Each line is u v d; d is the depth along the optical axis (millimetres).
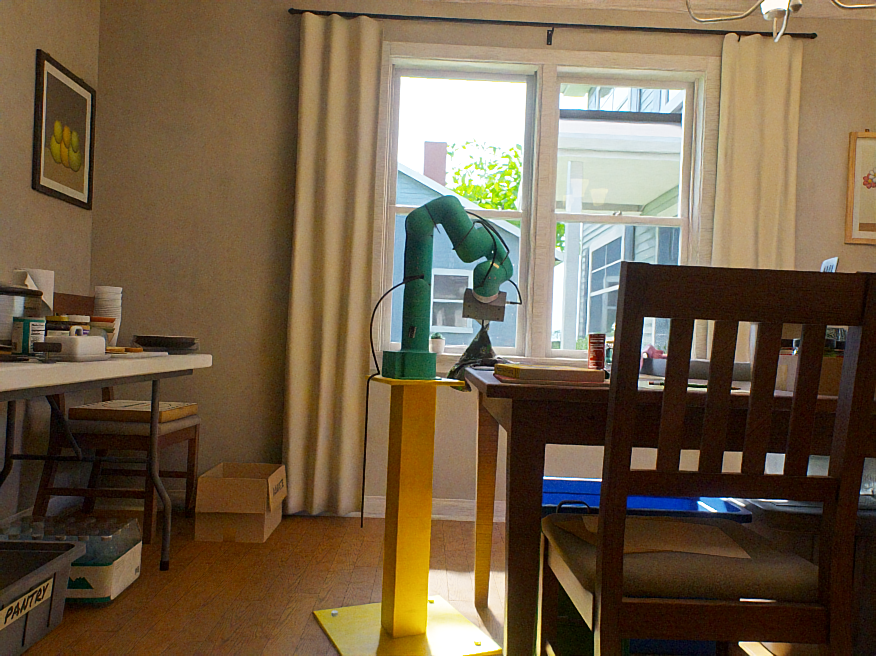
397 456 1915
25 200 2683
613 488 1109
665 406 1102
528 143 3366
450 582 2380
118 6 3216
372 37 3156
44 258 2826
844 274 1078
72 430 2686
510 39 3255
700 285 1069
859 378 1100
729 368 1098
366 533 2932
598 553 1143
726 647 1522
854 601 1884
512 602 1344
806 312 1085
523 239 3327
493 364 2036
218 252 3215
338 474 3093
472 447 3233
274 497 2828
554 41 3260
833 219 3281
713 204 3252
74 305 2904
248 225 3219
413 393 1908
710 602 1145
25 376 1395
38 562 1974
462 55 3232
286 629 1953
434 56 3229
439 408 3231
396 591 1892
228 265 3216
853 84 3289
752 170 3150
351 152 3145
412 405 1907
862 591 1889
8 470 2389
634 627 1132
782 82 3163
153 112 3215
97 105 3209
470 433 3233
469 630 1962
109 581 2064
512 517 1342
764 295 1077
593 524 1418
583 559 1215
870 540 1881
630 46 3268
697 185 3290
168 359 2149
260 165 3223
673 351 1089
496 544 2850
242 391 3211
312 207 3160
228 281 3215
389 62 3226
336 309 3150
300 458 3125
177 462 3202
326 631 1922
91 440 2692
